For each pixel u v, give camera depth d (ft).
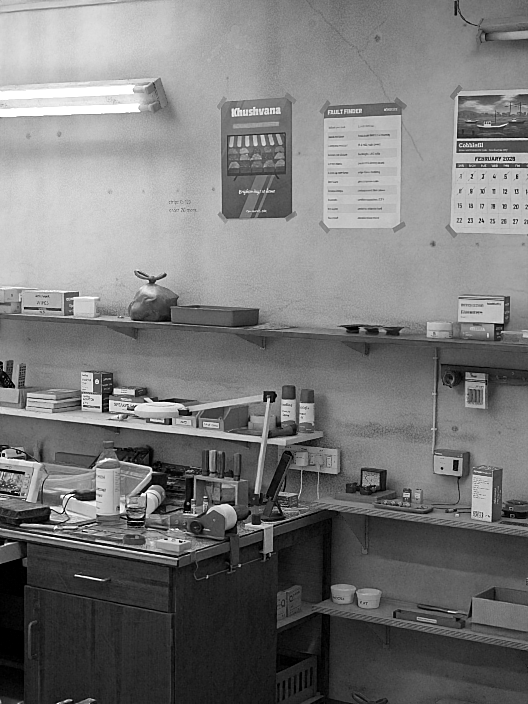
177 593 14.154
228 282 17.246
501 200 15.290
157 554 14.170
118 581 14.435
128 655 14.423
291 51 16.556
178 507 16.550
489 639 14.851
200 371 17.558
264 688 15.638
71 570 14.760
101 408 17.990
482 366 15.545
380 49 15.941
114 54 17.930
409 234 15.907
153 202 17.764
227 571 14.882
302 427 16.495
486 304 15.056
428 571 16.069
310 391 16.458
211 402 17.281
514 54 15.103
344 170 16.285
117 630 14.478
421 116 15.729
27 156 18.811
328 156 16.384
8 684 18.237
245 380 17.212
